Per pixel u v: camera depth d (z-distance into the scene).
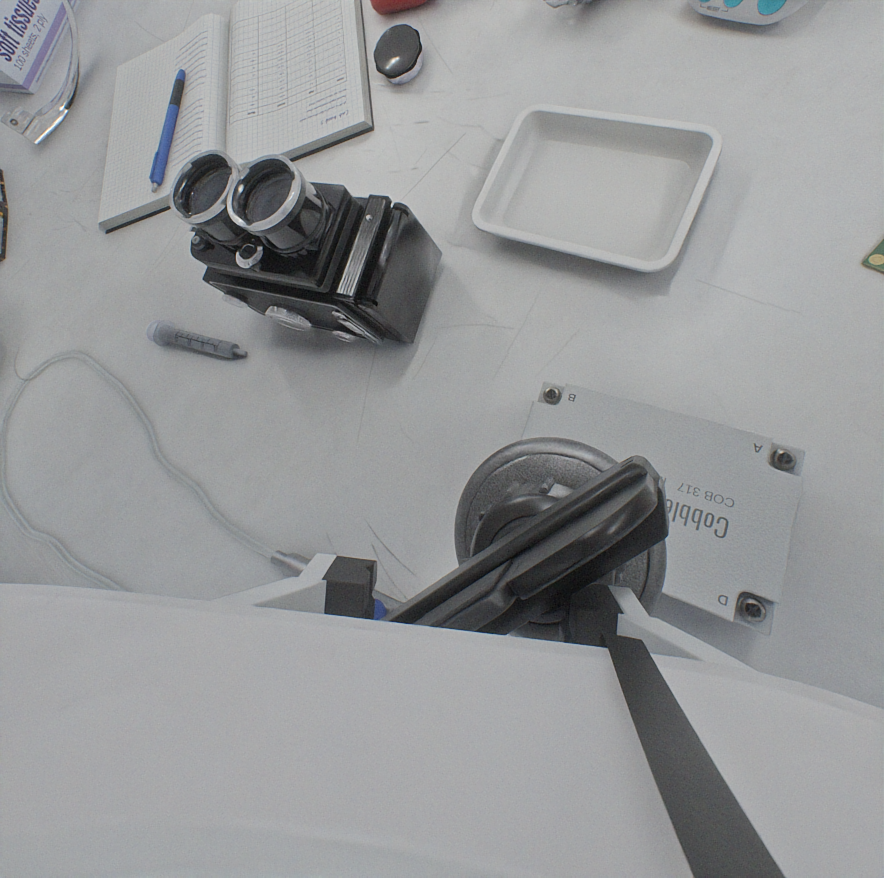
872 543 0.271
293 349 0.438
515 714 0.066
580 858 0.050
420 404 0.381
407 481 0.367
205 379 0.462
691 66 0.386
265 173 0.318
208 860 0.051
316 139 0.489
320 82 0.510
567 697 0.069
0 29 0.688
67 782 0.056
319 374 0.421
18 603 0.084
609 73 0.409
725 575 0.240
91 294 0.554
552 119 0.398
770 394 0.305
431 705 0.066
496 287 0.388
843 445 0.286
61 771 0.057
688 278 0.341
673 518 0.254
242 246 0.337
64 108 0.673
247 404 0.438
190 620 0.081
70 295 0.566
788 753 0.066
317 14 0.543
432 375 0.385
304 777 0.055
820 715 0.074
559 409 0.289
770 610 0.238
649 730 0.053
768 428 0.300
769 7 0.361
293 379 0.429
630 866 0.051
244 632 0.079
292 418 0.418
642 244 0.356
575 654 0.079
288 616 0.085
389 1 0.498
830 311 0.307
